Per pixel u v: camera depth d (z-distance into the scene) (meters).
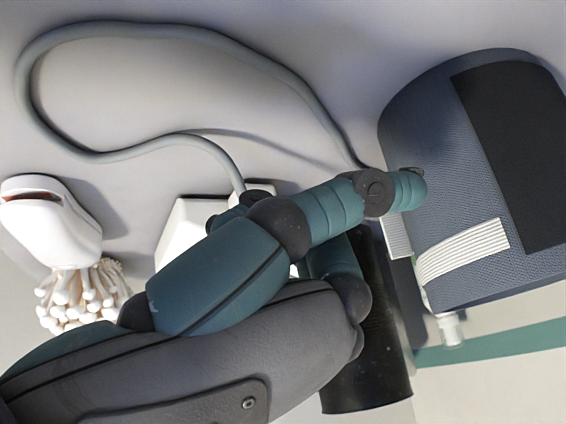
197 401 0.071
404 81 0.223
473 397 0.447
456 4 0.172
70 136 0.210
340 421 0.526
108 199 0.288
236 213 0.123
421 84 0.217
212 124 0.229
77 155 0.217
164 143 0.225
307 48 0.186
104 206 0.298
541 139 0.176
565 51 0.216
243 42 0.175
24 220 0.228
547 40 0.204
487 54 0.203
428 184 0.208
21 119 0.187
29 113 0.176
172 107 0.207
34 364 0.068
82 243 0.282
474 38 0.196
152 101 0.199
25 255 0.361
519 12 0.181
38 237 0.244
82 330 0.076
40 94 0.175
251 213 0.096
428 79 0.214
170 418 0.069
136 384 0.068
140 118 0.210
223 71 0.190
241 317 0.081
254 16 0.162
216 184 0.300
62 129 0.203
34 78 0.165
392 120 0.236
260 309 0.084
